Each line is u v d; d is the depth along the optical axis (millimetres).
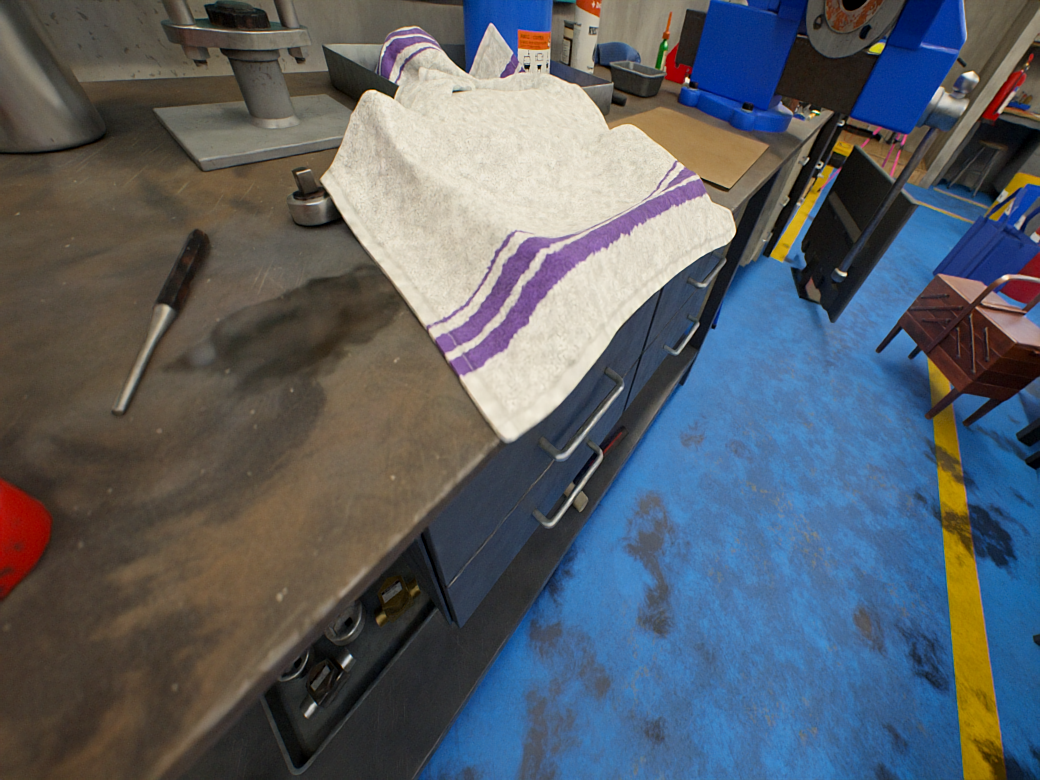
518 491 385
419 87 412
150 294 227
